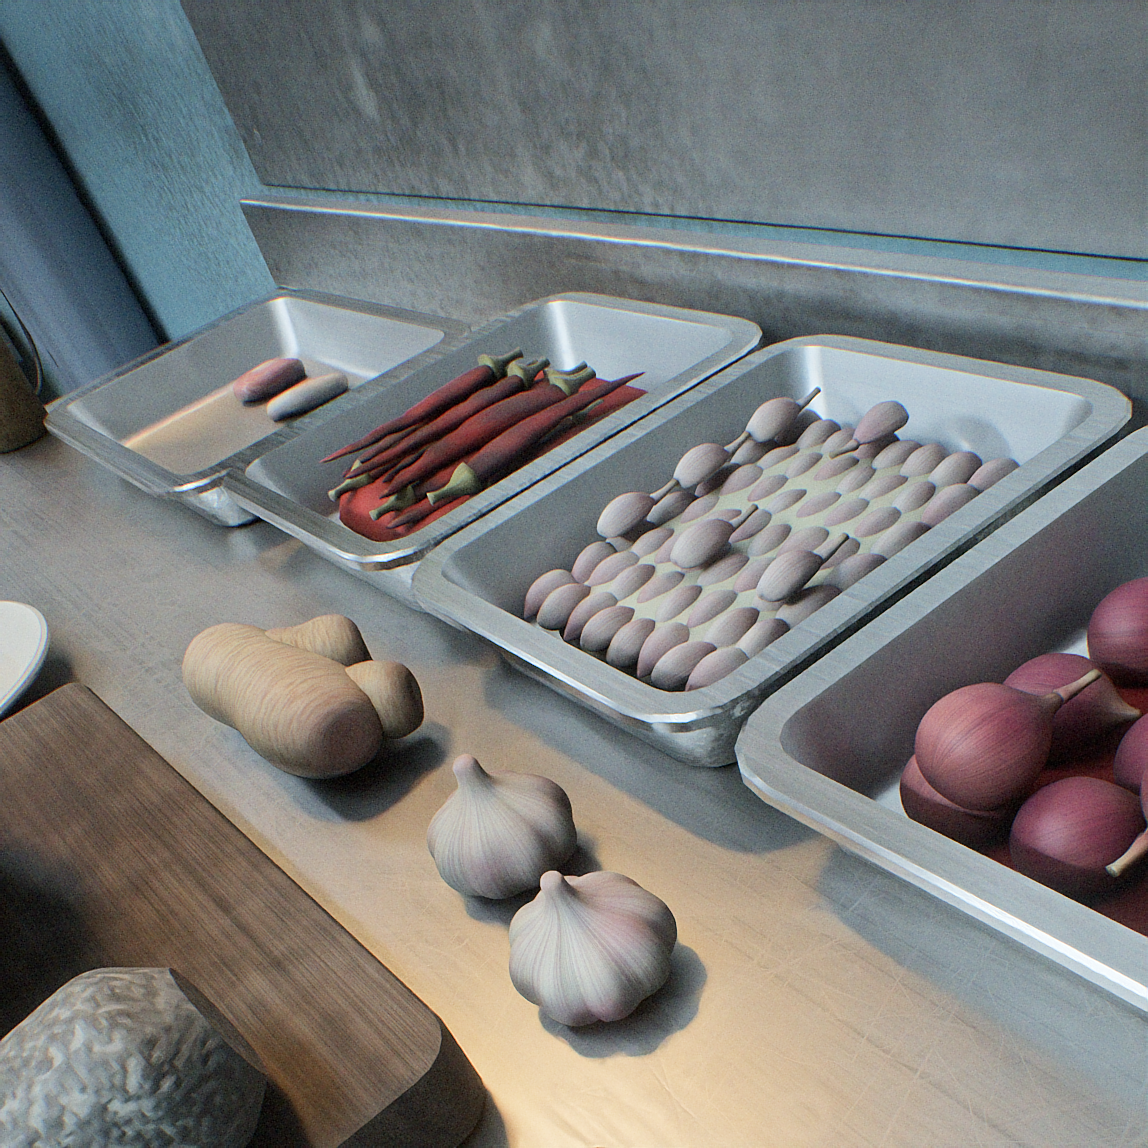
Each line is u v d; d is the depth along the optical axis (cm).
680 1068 25.6
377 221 63.2
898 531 33.4
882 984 25.8
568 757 34.6
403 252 63.3
